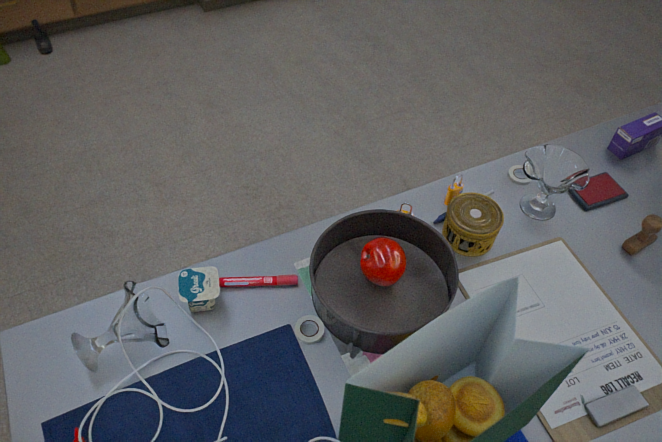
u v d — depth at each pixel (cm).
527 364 70.0
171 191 224.4
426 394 72.7
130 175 229.4
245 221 215.7
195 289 89.4
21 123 247.4
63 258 203.4
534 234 104.4
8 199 220.2
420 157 239.2
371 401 63.8
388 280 91.8
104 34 290.4
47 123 247.7
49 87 263.0
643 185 112.7
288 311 93.2
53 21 279.7
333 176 231.3
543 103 263.1
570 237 104.1
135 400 83.3
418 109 258.6
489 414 72.0
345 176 231.5
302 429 81.2
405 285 96.2
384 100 262.1
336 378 86.2
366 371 63.6
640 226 106.1
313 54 283.3
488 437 65.6
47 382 84.9
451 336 73.5
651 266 100.4
